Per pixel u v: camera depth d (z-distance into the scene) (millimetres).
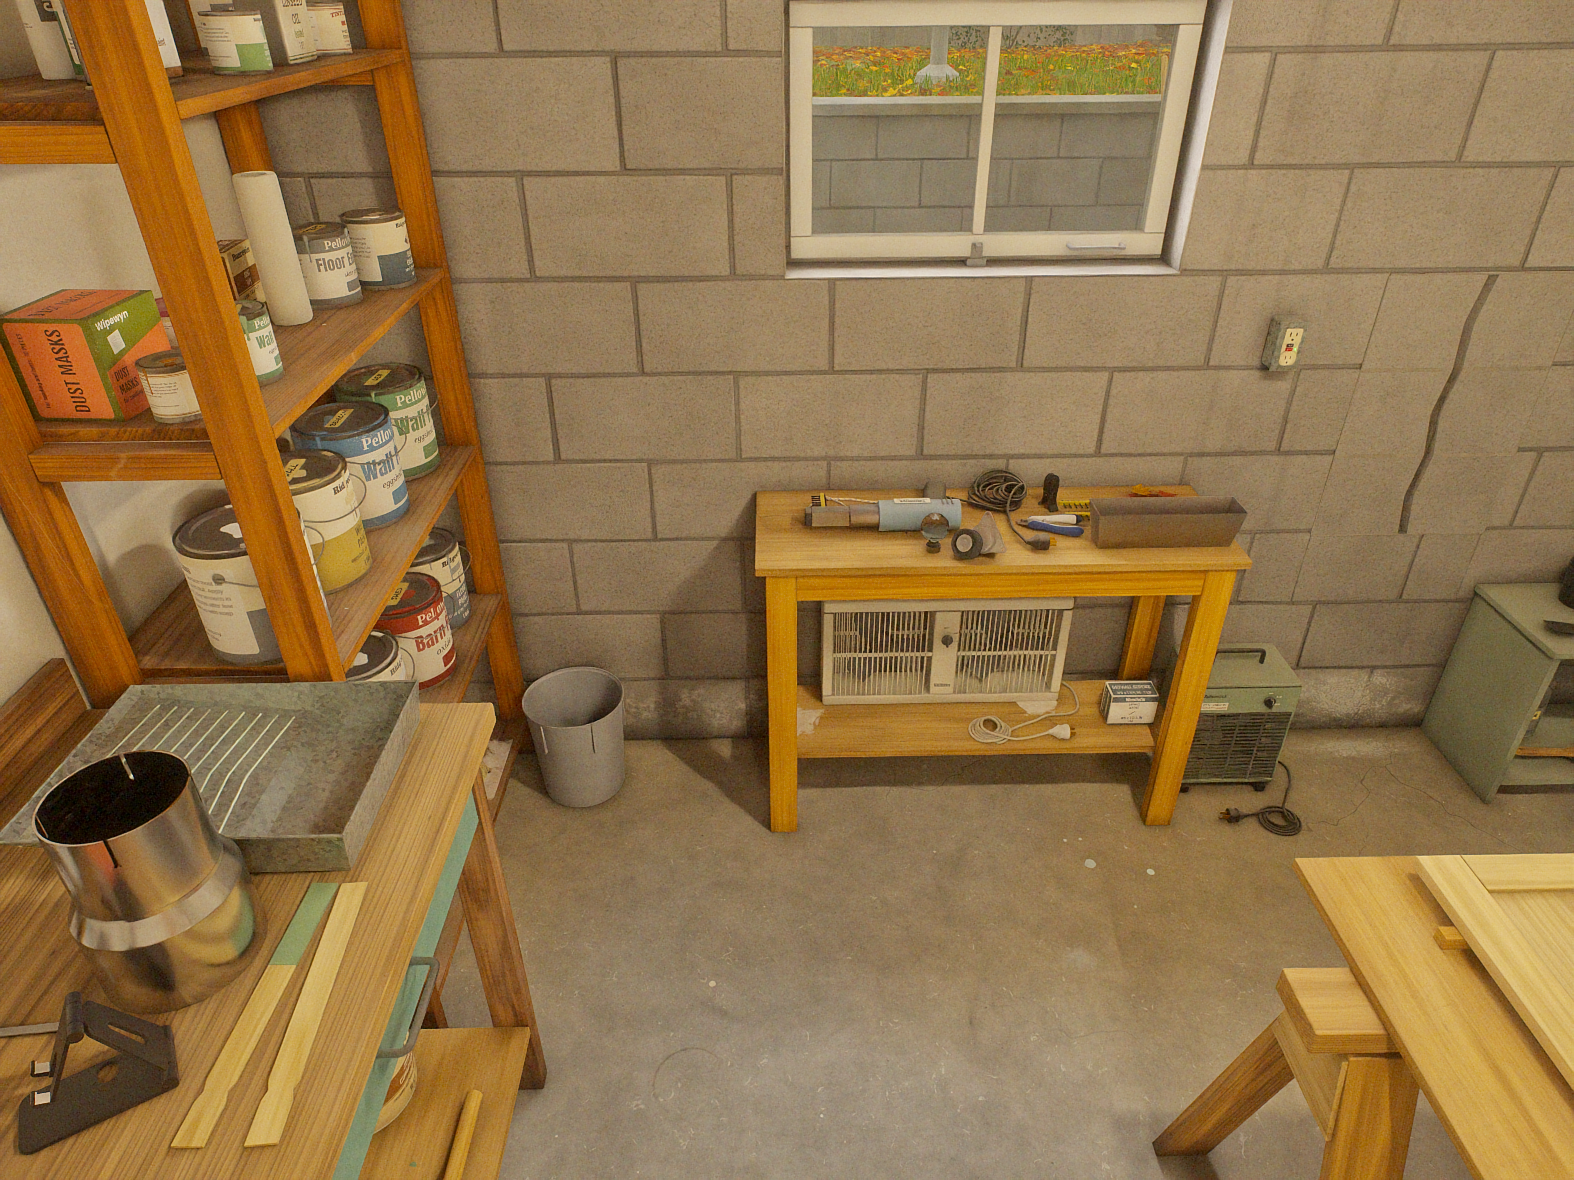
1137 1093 1847
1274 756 2485
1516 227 2038
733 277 2061
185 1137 914
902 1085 1862
